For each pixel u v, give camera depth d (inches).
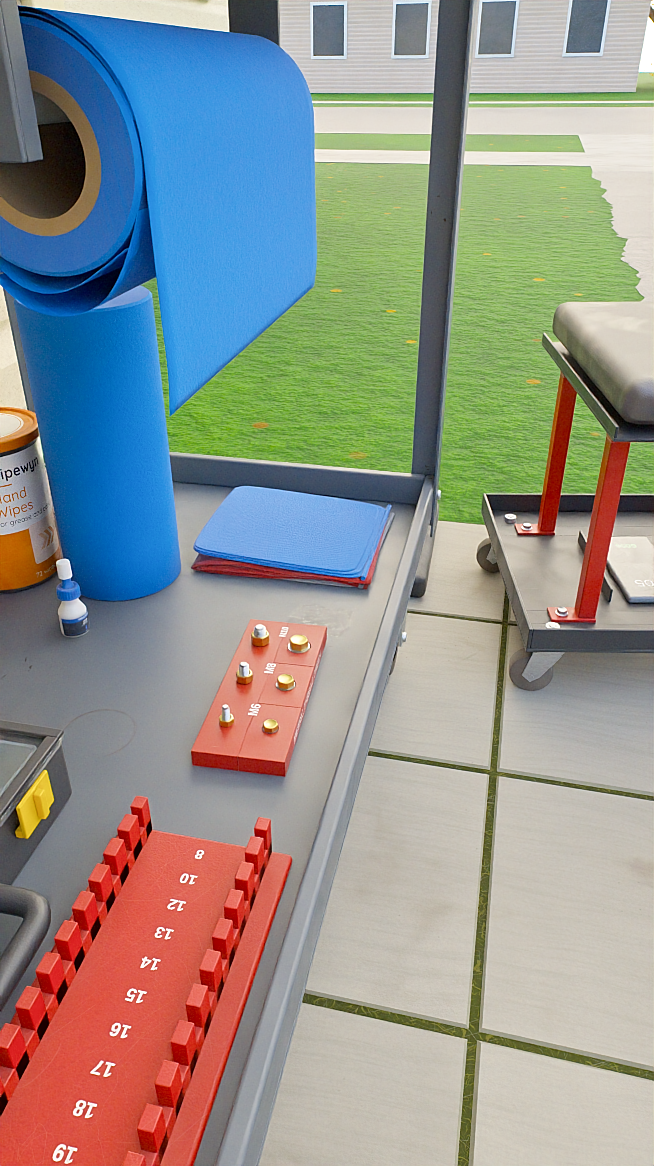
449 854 30.21
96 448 27.61
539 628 35.03
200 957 18.16
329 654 27.93
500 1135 22.29
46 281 13.77
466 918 27.94
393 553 33.83
